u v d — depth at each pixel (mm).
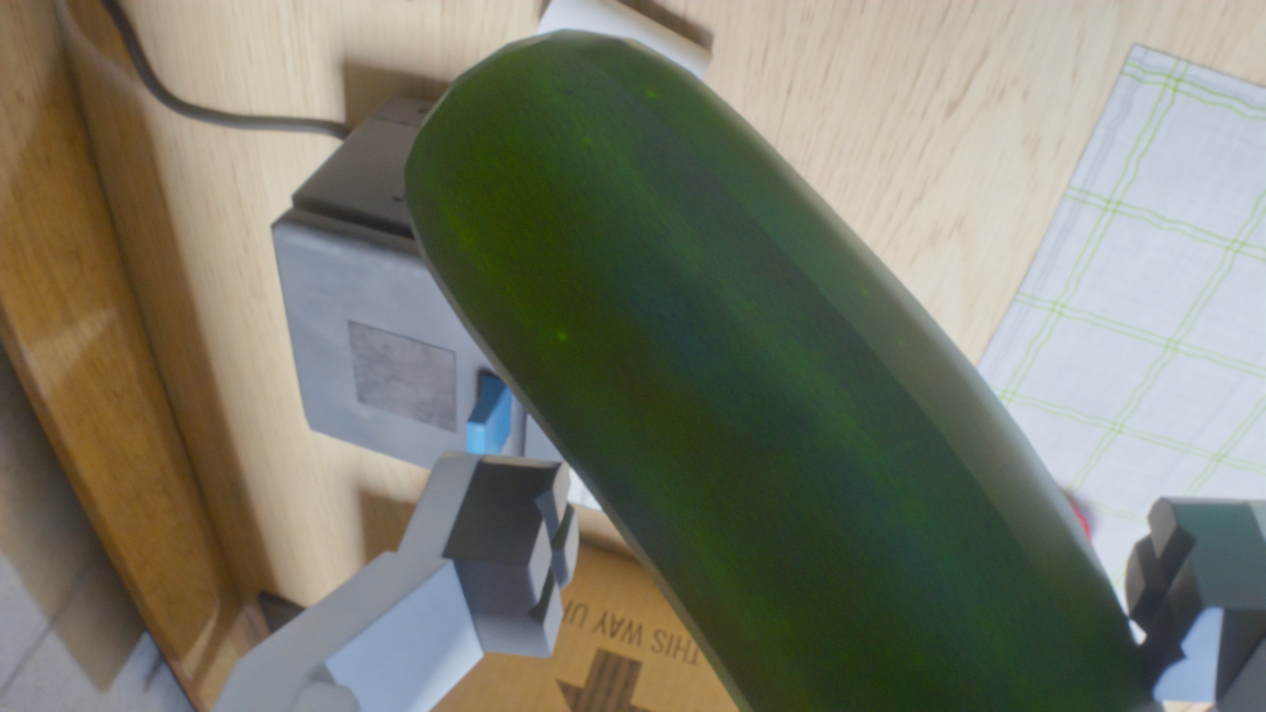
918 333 89
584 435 92
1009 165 327
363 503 612
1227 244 316
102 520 559
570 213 87
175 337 552
